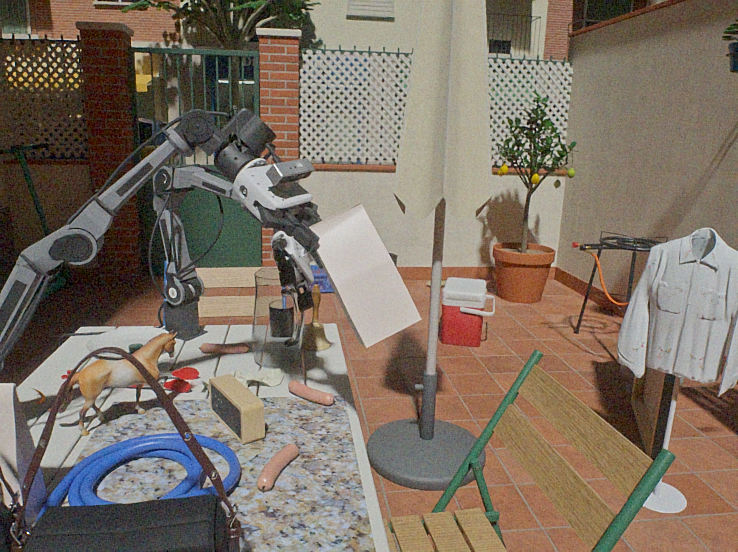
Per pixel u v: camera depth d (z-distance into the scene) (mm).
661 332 1884
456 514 1230
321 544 741
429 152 1891
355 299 900
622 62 4069
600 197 4390
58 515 617
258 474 889
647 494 843
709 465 2247
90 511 630
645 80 3803
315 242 898
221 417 1039
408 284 4852
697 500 2022
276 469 871
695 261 1791
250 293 4456
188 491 817
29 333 3469
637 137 3904
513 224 4995
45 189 4437
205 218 4737
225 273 1987
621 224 4109
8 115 4408
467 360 3254
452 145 1840
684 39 3409
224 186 1312
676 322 1841
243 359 1341
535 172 4313
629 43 3978
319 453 953
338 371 1290
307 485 865
